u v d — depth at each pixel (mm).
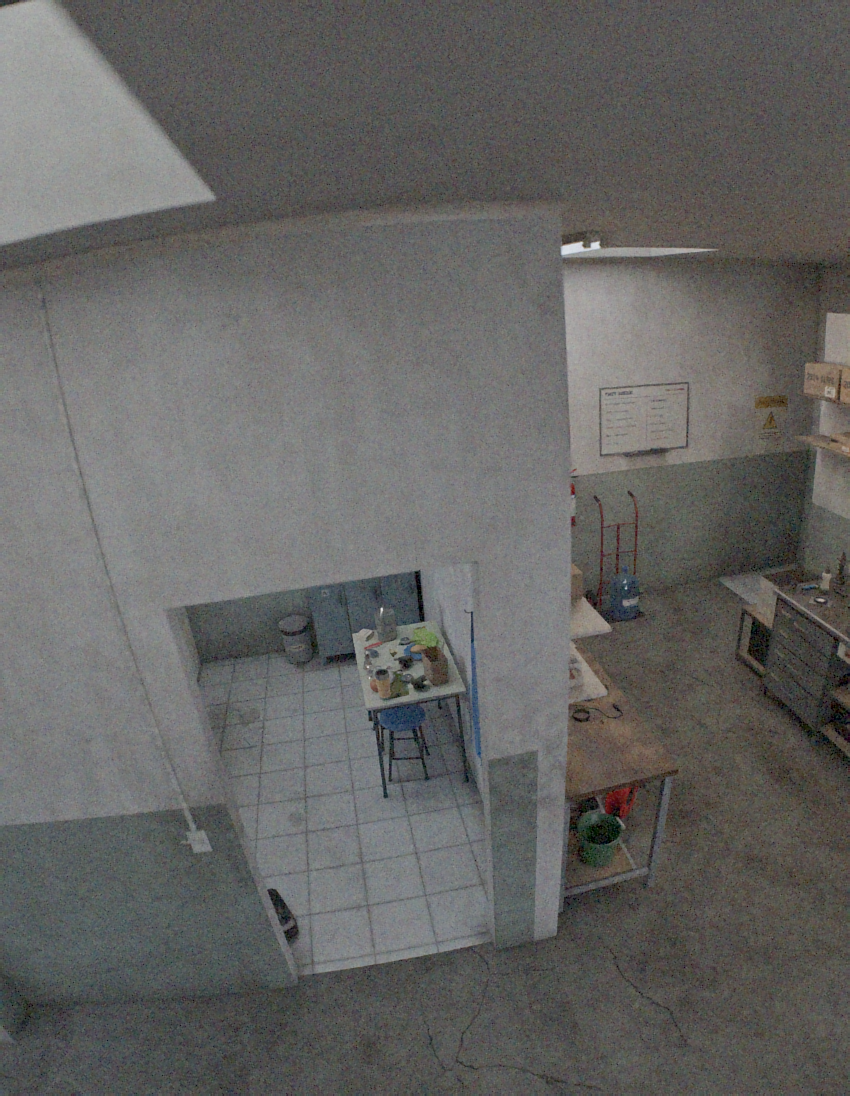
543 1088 2209
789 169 1102
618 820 3154
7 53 947
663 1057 2251
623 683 4908
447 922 3084
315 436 1809
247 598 5610
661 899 3042
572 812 3507
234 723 4877
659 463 5792
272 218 1522
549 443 1937
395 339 1742
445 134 874
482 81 637
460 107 737
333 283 1653
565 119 812
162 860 2323
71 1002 2625
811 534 4661
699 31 476
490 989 2694
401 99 686
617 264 5013
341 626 5432
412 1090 2255
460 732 3922
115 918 2419
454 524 1987
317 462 1839
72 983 2564
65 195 1092
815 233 2399
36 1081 2215
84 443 1692
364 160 1004
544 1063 2315
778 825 3358
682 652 5210
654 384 5467
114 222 1182
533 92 684
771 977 2496
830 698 3823
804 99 647
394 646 4310
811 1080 1997
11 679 1923
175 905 2433
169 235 1491
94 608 1885
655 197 1588
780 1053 2145
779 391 5715
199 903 2447
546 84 653
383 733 4426
